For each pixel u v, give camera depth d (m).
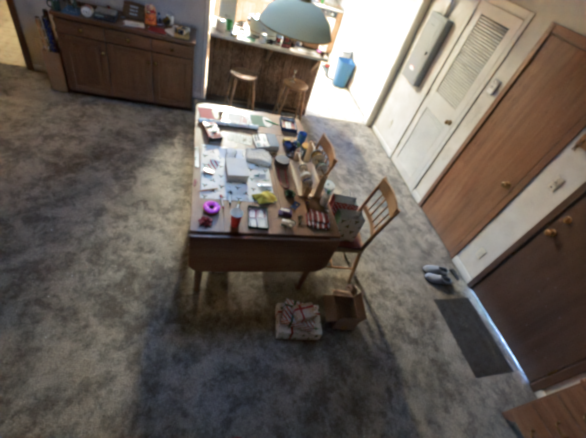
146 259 2.516
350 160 4.364
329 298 2.582
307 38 1.583
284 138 2.716
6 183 2.653
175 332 2.195
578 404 1.958
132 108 3.836
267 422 1.976
